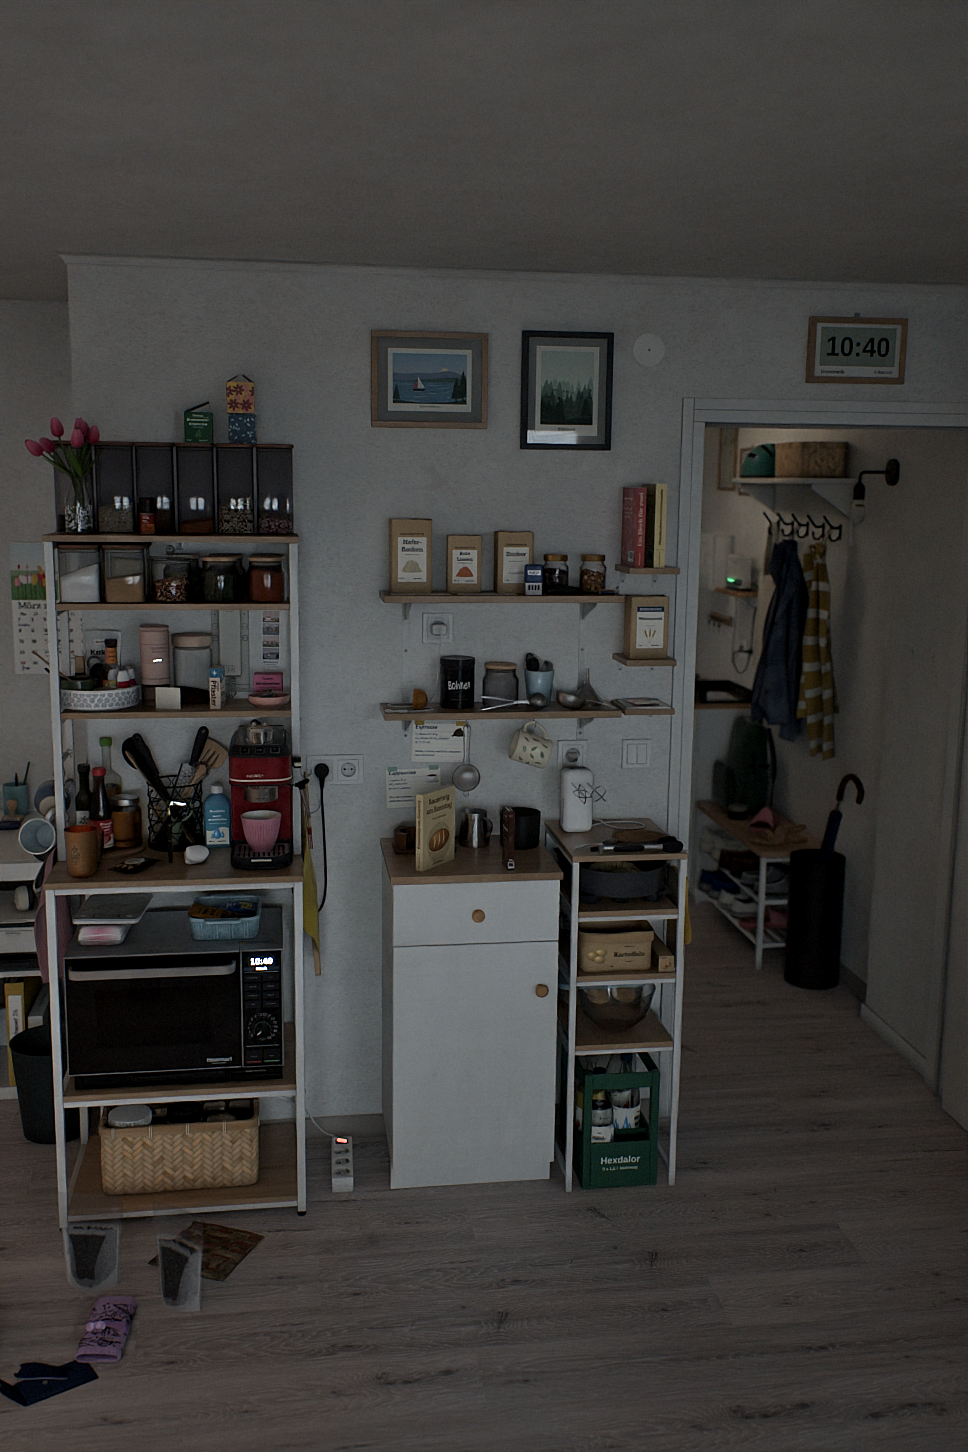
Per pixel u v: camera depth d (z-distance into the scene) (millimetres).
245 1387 2795
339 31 1673
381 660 3651
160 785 3530
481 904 3410
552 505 3645
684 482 3674
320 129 2139
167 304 3419
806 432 5409
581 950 3497
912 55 1744
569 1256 3275
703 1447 2638
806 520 5372
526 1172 3619
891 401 3731
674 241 3088
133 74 1863
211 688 3407
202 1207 3401
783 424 3730
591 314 3574
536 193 2591
